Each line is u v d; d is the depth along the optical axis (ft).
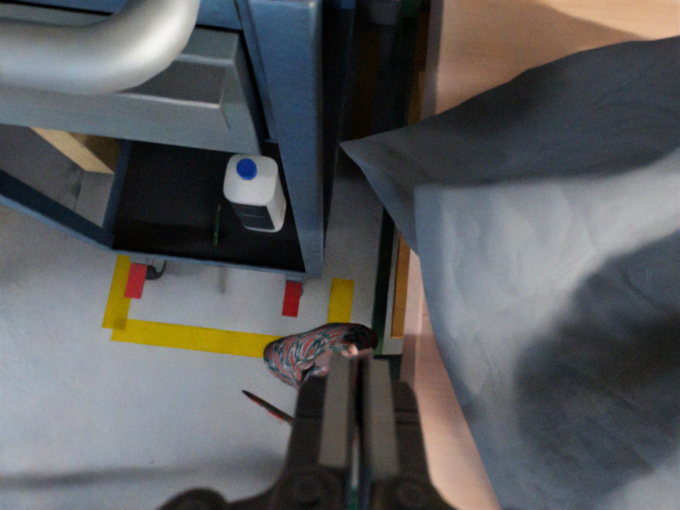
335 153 2.852
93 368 3.022
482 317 0.629
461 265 0.584
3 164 3.299
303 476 0.261
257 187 2.592
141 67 0.494
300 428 0.316
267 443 2.970
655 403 0.626
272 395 3.036
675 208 0.620
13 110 0.938
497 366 0.649
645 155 0.524
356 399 0.352
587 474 0.606
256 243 2.814
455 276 0.589
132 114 0.747
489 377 0.647
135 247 2.775
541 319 0.666
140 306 3.124
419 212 0.554
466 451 0.652
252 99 0.854
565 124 0.691
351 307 3.187
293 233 2.839
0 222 3.206
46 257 3.167
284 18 0.643
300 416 0.328
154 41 0.484
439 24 0.822
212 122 0.743
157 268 3.032
